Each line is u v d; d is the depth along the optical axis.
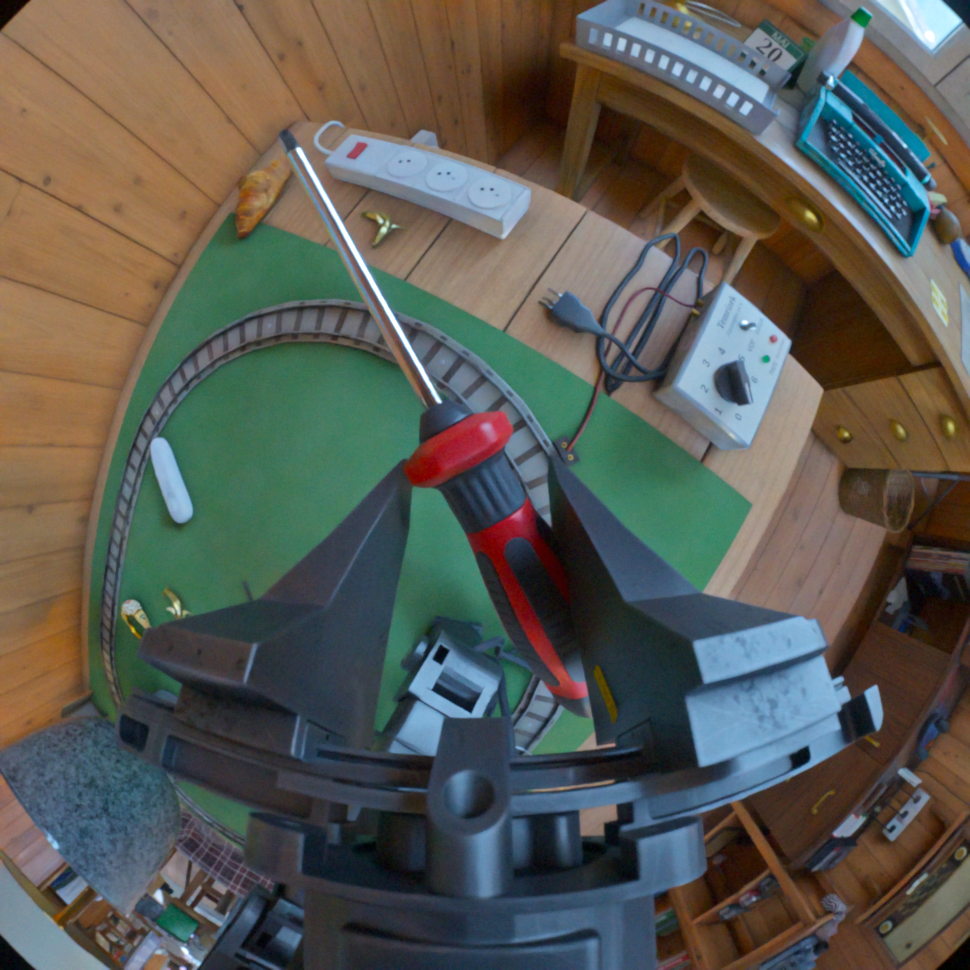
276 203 0.380
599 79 0.386
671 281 0.358
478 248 0.373
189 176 0.298
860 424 0.723
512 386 0.378
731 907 0.565
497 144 0.950
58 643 0.382
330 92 0.373
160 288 0.384
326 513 0.395
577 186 0.750
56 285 0.208
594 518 0.084
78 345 0.290
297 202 0.379
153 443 0.382
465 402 0.370
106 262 0.266
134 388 0.404
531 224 0.368
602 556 0.073
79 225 0.192
